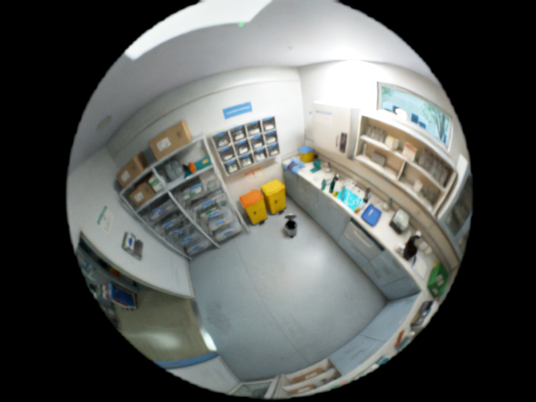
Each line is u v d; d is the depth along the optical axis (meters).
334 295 1.271
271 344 0.858
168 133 0.901
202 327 1.028
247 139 1.665
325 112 1.233
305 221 2.332
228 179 2.001
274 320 1.168
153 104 0.798
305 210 2.372
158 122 0.981
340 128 1.180
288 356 0.652
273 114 1.716
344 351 0.407
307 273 1.632
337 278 1.451
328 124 1.303
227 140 1.631
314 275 1.584
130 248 0.716
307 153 2.000
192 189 1.331
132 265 0.656
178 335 0.754
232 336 0.966
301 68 1.281
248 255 2.018
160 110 0.909
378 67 0.428
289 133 2.049
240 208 2.479
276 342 0.880
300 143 2.286
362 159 1.177
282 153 2.228
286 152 2.257
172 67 0.378
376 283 1.056
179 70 0.489
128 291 0.967
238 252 2.082
